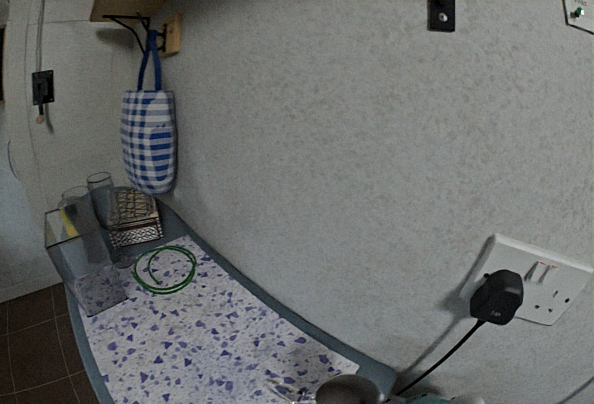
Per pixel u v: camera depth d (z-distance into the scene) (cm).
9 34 30.1
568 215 9.6
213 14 34.7
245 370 24.5
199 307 34.8
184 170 53.7
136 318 29.0
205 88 40.2
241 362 25.8
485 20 12.3
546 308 9.9
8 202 66.6
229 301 37.3
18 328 46.1
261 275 41.3
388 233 23.0
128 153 43.5
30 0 31.4
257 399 20.1
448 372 18.5
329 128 25.3
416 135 19.2
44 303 74.3
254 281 43.7
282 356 27.5
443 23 14.7
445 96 16.7
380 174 22.5
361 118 22.6
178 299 35.6
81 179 68.3
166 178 46.9
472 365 16.1
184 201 58.4
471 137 15.8
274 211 34.4
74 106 60.4
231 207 42.3
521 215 13.3
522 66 11.3
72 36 51.3
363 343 28.1
